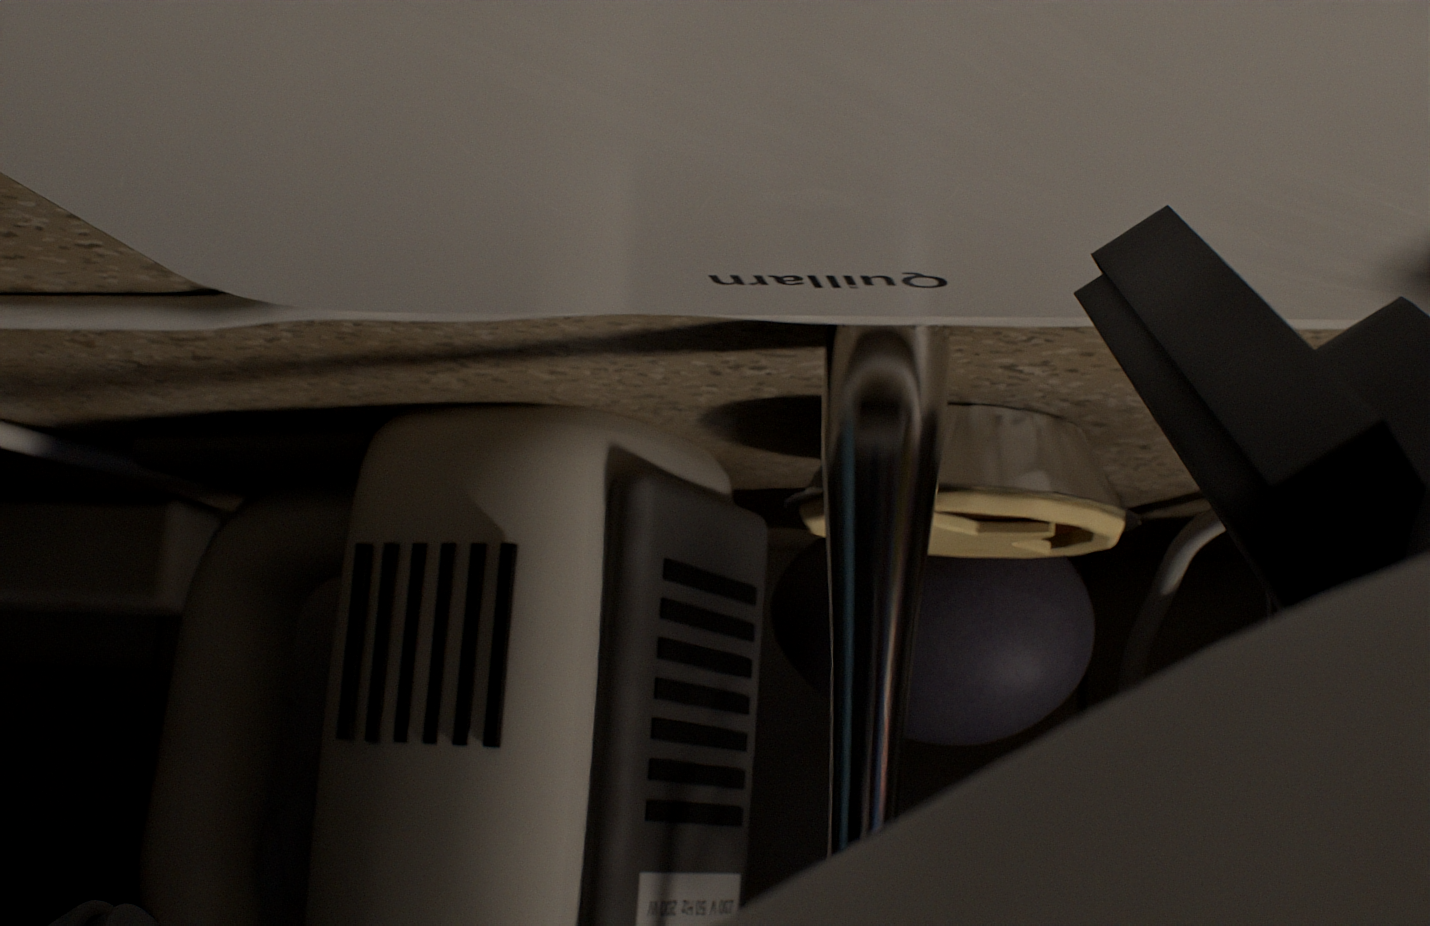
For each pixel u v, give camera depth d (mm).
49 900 640
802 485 482
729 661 426
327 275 247
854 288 237
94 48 176
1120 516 385
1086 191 196
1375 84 164
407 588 402
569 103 181
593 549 397
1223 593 564
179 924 447
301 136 196
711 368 364
